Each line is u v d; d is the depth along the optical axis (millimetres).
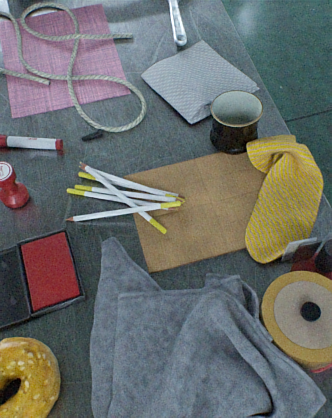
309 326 502
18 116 747
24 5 896
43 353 509
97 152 706
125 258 599
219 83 766
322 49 1959
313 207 635
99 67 801
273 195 645
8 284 594
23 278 583
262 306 516
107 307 552
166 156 698
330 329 500
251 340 513
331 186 1602
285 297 520
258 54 1961
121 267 587
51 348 552
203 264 602
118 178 656
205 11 871
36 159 703
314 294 521
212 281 575
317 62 1921
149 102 757
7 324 566
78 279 592
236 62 798
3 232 638
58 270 589
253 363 486
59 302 569
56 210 653
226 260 604
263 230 613
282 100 1820
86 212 650
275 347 496
